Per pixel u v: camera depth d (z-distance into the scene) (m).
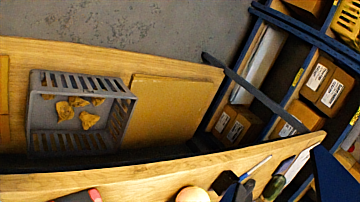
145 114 1.184
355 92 1.327
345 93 1.094
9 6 0.728
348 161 1.080
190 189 0.402
